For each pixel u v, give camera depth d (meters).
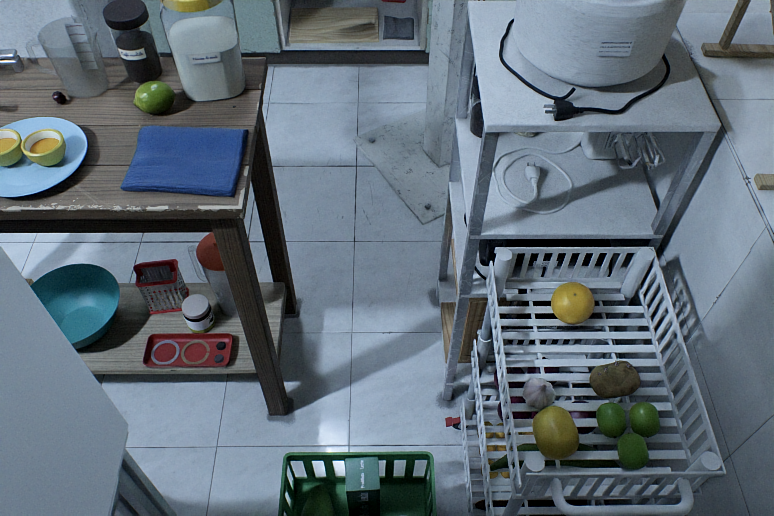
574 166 1.340
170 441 1.694
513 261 1.196
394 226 2.133
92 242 2.085
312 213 2.164
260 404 1.758
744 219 1.000
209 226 1.164
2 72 1.287
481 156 1.078
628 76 1.033
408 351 1.857
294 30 2.573
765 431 0.951
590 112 1.045
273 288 1.788
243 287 1.287
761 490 0.962
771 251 0.932
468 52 1.296
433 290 1.983
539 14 1.000
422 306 1.948
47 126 1.174
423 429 1.718
